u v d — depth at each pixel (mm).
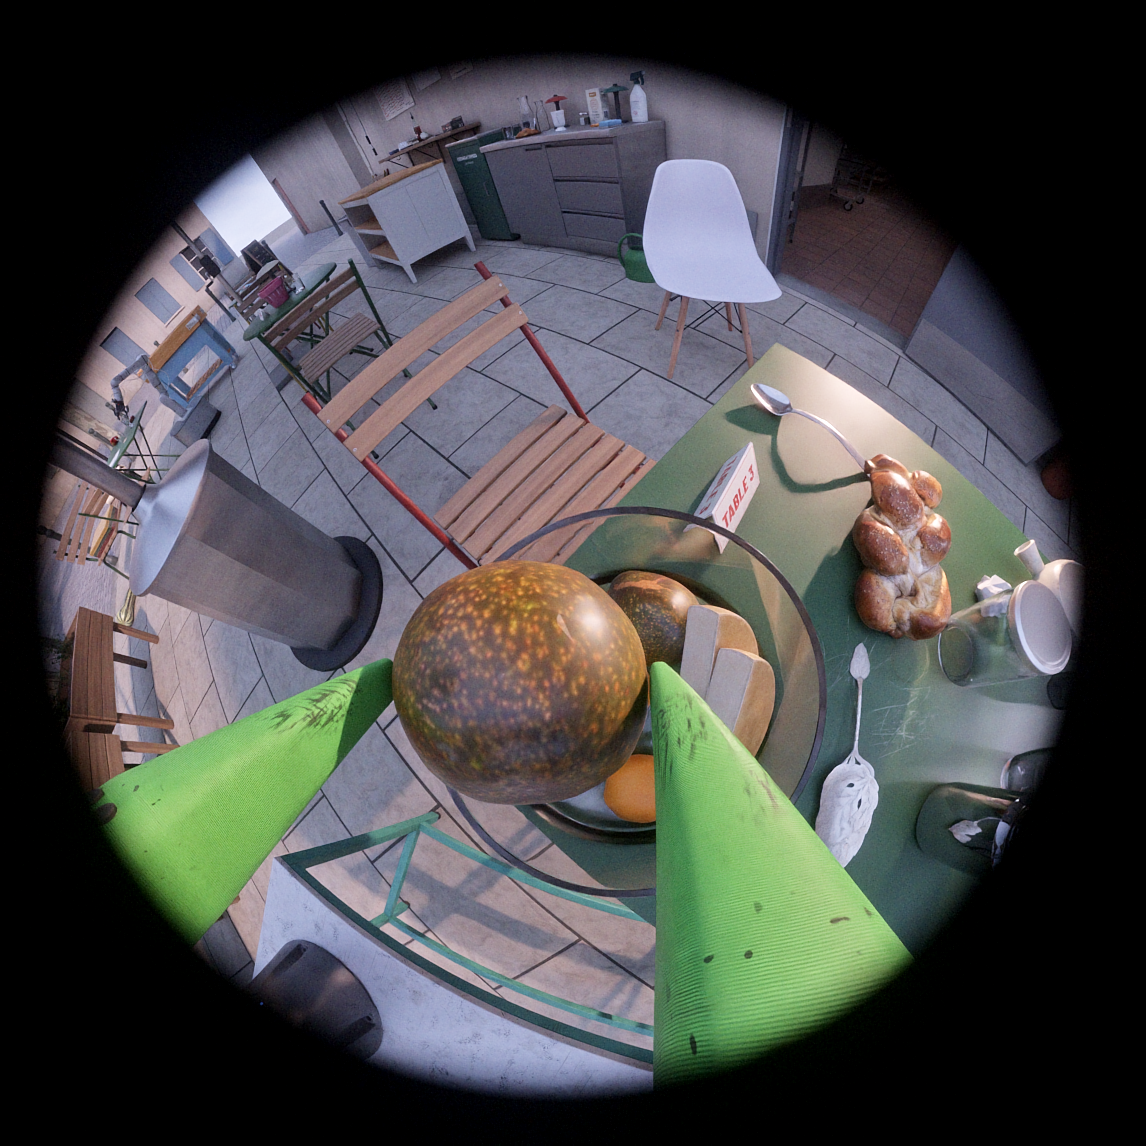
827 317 1388
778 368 441
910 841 213
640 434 1295
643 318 1545
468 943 793
